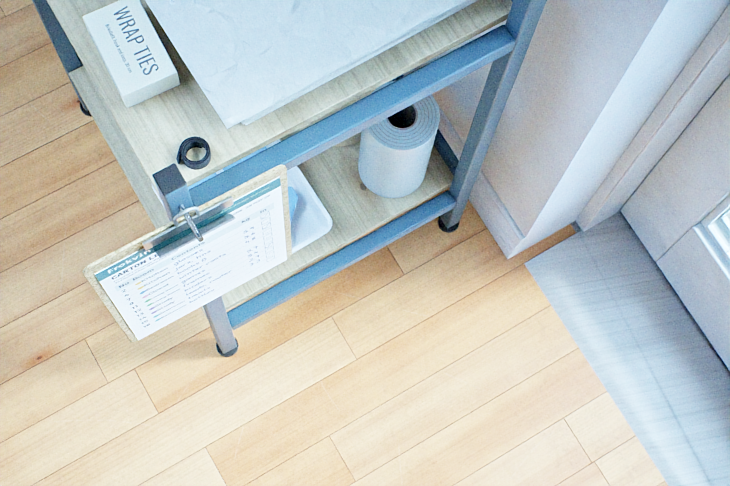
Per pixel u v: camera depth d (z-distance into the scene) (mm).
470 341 1820
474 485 1754
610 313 1842
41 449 1736
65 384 1767
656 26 1117
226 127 1114
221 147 1147
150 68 1136
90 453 1738
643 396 1805
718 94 1436
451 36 1197
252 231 1265
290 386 1784
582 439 1784
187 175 1137
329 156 1718
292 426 1766
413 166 1588
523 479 1761
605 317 1839
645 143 1521
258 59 1139
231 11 1153
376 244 1698
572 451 1778
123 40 1143
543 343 1826
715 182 1555
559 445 1779
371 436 1768
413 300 1835
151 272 1203
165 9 1149
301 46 1145
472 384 1800
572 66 1317
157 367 1782
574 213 1823
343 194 1701
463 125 1774
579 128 1387
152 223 1850
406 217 1712
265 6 1156
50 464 1730
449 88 1746
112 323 1799
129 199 1860
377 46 1150
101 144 1885
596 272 1861
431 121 1532
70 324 1795
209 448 1750
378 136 1522
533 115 1497
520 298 1845
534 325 1834
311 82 1134
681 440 1788
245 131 1154
